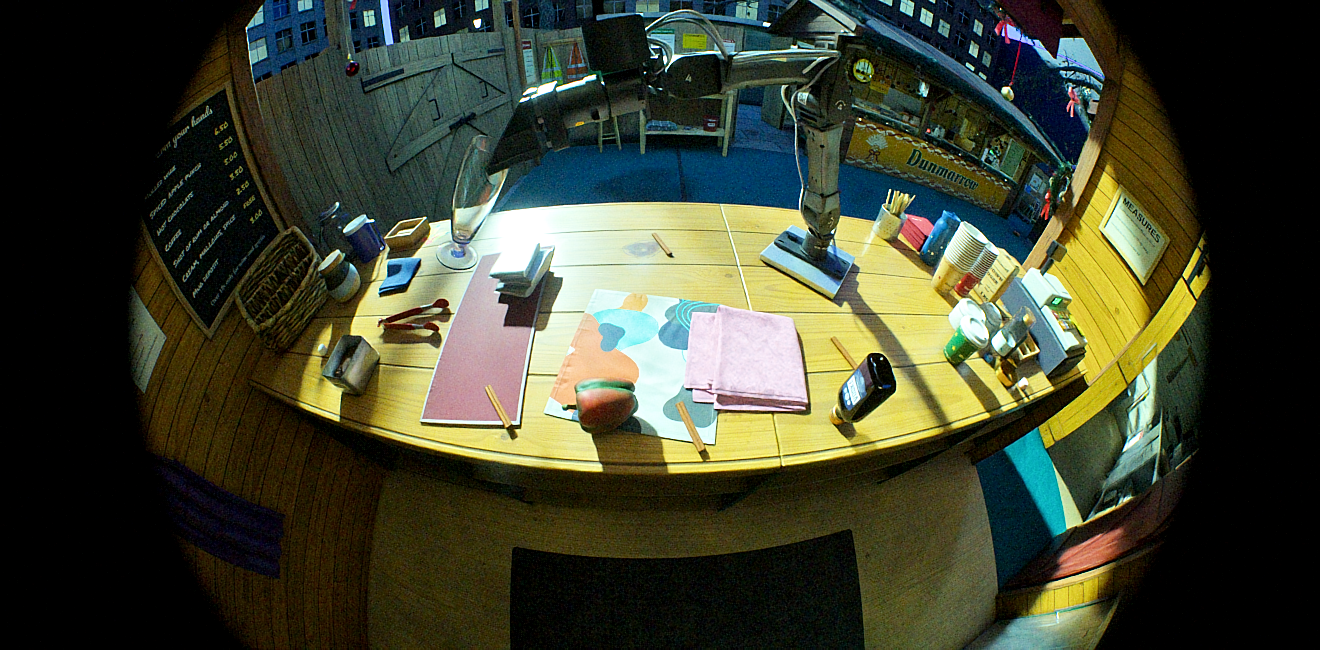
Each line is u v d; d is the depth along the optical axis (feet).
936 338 1.796
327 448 2.368
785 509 3.720
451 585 2.626
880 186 11.824
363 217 2.157
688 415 1.427
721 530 3.566
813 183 1.706
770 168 11.484
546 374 1.580
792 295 2.016
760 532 3.524
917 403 1.464
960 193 13.210
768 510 3.726
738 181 10.303
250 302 1.063
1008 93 1.951
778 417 1.451
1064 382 1.416
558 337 1.743
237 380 0.969
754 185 10.158
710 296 1.984
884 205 2.574
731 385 1.509
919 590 2.509
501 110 7.940
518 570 2.999
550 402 1.468
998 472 3.474
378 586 2.173
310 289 1.685
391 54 2.772
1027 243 11.367
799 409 1.467
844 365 1.651
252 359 1.251
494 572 2.920
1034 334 1.679
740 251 2.313
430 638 1.913
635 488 2.457
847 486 3.558
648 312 1.873
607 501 3.501
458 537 3.148
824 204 1.738
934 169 12.422
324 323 1.738
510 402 1.443
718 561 3.272
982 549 2.588
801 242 2.291
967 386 1.515
